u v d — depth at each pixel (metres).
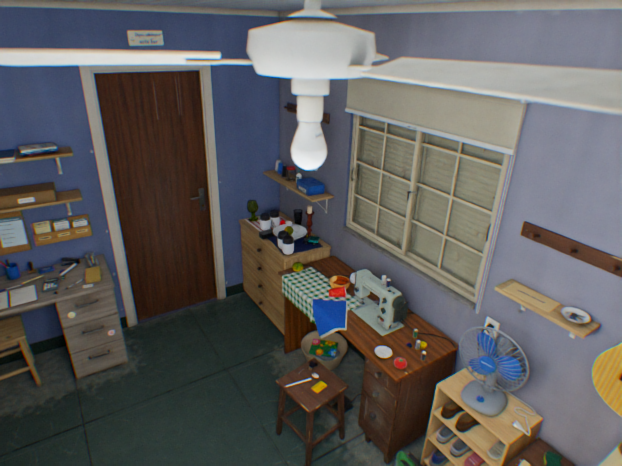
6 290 2.764
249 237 3.679
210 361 3.279
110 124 2.997
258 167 3.750
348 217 3.151
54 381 3.037
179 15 2.954
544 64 1.712
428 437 2.392
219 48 3.188
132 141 3.120
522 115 1.822
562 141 1.717
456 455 2.269
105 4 2.691
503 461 1.959
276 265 3.320
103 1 2.572
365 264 3.055
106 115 2.961
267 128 3.656
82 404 2.859
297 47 0.561
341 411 2.557
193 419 2.780
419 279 2.609
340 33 0.562
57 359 3.242
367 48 0.597
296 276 3.011
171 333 3.569
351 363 3.301
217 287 3.986
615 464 1.589
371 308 2.682
